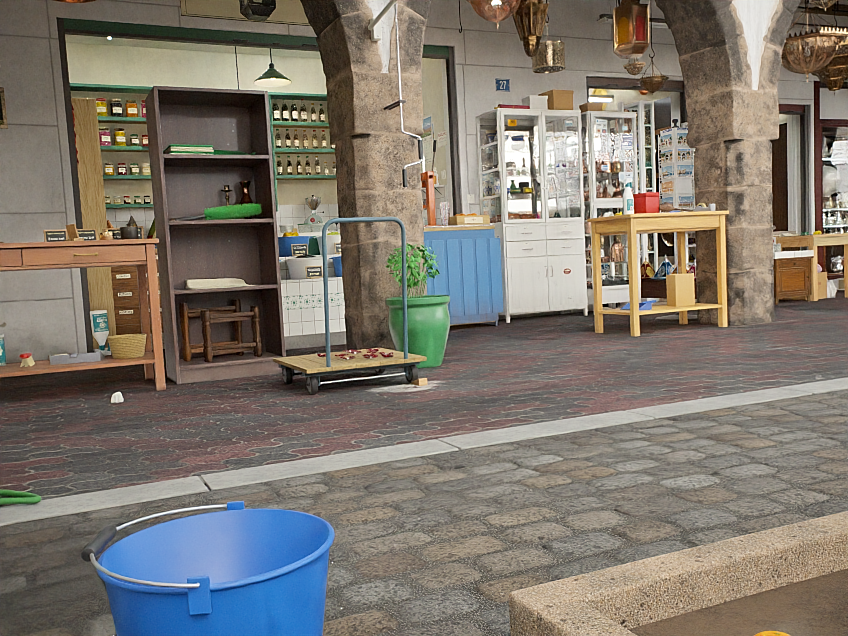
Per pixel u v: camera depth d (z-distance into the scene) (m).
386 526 1.940
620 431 2.836
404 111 5.020
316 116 9.814
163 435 3.174
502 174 7.542
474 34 7.853
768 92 6.236
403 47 4.992
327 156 9.894
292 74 9.670
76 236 4.200
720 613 1.165
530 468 2.407
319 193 9.873
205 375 4.661
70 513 2.205
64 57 6.421
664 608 1.154
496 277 7.294
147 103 4.719
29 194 6.336
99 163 7.104
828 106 9.890
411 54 5.015
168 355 4.804
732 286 6.263
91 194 7.089
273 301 4.907
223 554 1.180
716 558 1.207
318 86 9.808
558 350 5.254
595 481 2.219
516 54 8.055
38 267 4.127
